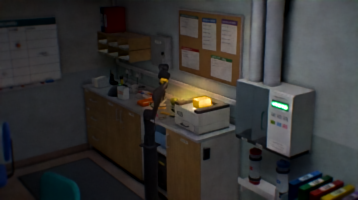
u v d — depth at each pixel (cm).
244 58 392.6
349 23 305.1
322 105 334.2
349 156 323.4
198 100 397.9
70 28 540.0
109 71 584.7
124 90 496.8
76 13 540.4
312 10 327.0
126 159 504.1
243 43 390.4
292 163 368.5
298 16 337.9
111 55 534.1
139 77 542.7
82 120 576.8
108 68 582.9
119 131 506.4
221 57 415.1
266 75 348.4
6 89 500.6
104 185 494.0
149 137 388.5
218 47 416.2
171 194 436.9
